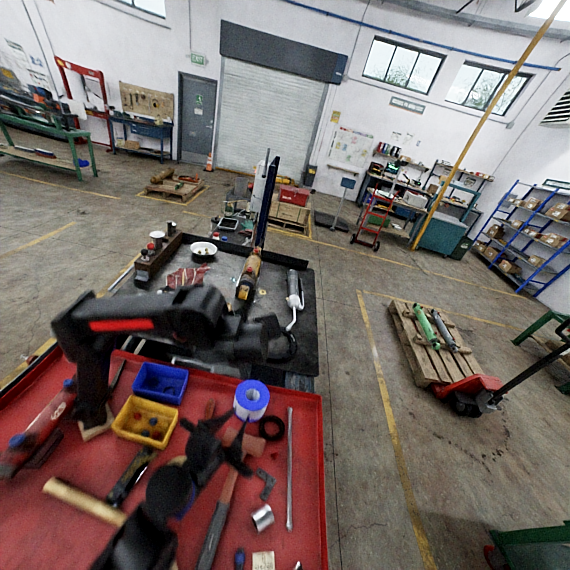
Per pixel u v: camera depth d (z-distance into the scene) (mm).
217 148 6678
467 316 3559
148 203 4277
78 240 3008
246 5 5029
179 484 336
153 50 5567
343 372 2289
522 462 1913
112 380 770
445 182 4357
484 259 5996
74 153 4210
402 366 2492
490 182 6436
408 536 1391
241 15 5114
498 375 2674
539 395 2560
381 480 1600
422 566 1311
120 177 5064
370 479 1594
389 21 4983
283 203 4270
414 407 2123
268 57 5323
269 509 578
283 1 4951
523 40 5049
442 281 4324
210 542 517
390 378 2337
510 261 5199
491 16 4894
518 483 1777
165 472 343
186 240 1557
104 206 3875
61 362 788
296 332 1136
